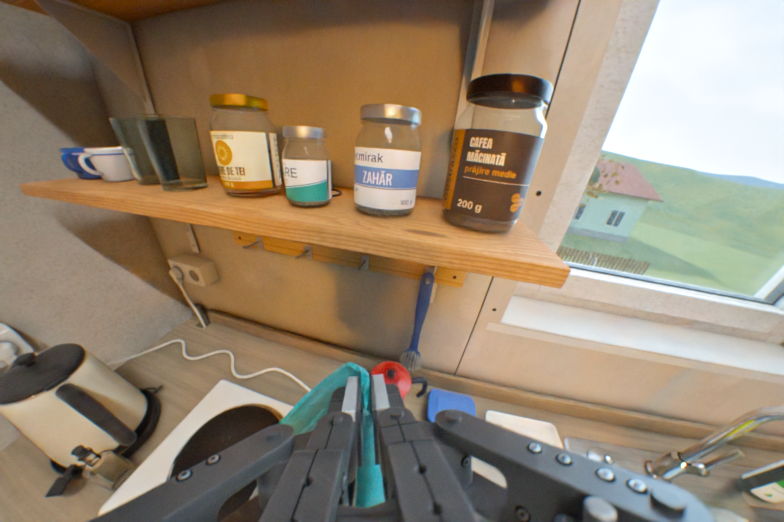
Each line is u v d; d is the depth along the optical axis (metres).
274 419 0.399
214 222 0.232
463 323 0.486
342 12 0.280
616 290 0.463
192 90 0.380
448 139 0.328
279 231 0.216
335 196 0.320
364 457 0.110
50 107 0.362
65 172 0.404
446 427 0.063
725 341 0.439
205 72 0.359
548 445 0.051
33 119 0.345
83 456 0.274
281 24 0.302
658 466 0.385
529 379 0.519
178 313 0.716
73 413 0.299
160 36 0.344
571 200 0.407
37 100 0.344
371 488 0.120
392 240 0.191
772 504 0.331
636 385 0.452
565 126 0.283
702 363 0.387
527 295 0.547
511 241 0.210
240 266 0.575
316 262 0.504
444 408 0.477
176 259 0.581
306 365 0.603
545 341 0.456
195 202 0.253
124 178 0.353
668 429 0.459
